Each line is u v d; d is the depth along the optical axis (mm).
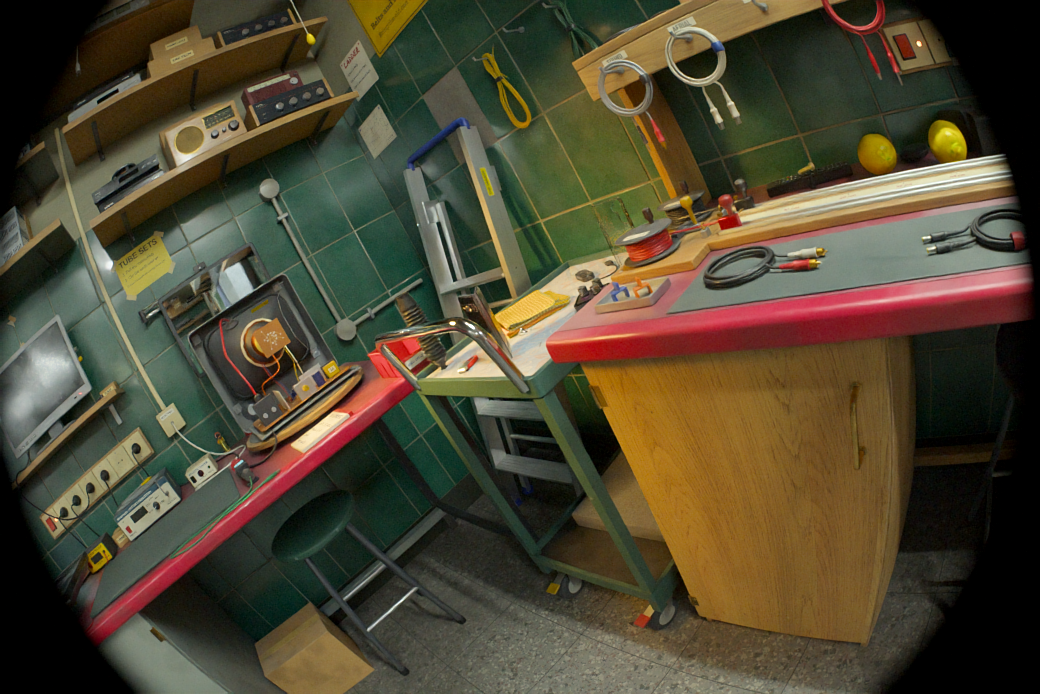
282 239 1580
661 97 917
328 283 1683
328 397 1129
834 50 605
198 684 660
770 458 548
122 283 1184
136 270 1221
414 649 1269
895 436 431
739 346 466
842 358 412
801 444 502
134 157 1199
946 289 273
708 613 867
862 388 407
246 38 1235
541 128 1202
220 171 1371
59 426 911
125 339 1176
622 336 580
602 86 736
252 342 1129
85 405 1056
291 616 1287
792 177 750
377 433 1749
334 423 993
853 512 481
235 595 1298
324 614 1426
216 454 1294
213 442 1358
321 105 1422
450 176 1543
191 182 1267
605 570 1037
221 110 1219
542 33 1018
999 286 222
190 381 1331
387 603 1552
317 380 1167
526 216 1422
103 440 1087
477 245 1653
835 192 571
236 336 1162
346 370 1249
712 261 586
